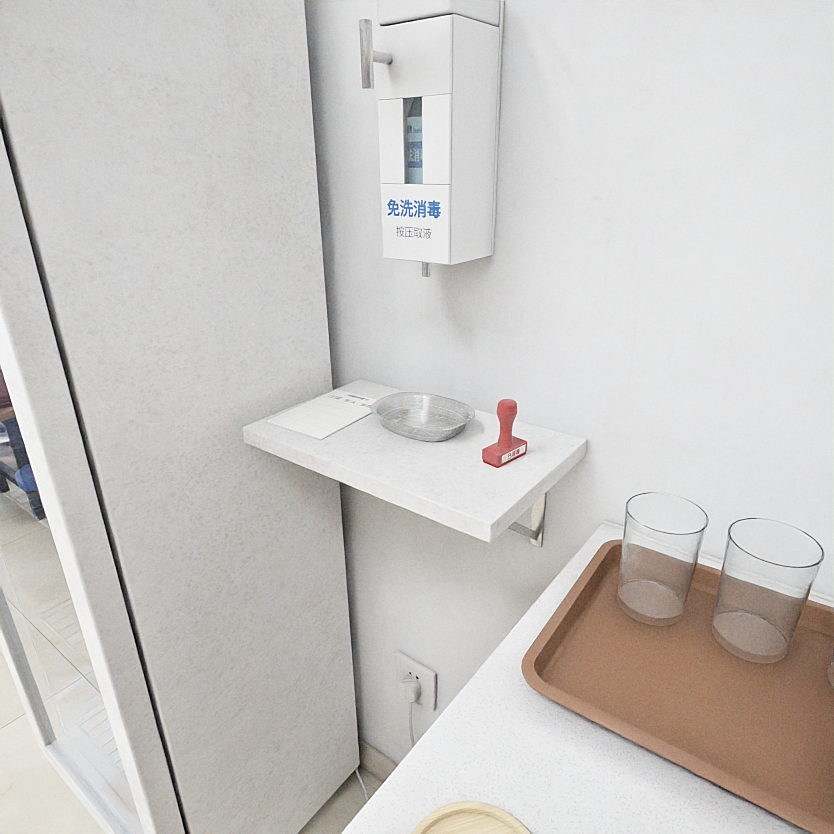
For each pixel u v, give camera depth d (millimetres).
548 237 643
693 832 383
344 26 715
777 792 402
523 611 846
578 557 648
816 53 462
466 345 757
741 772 416
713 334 573
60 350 589
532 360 705
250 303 739
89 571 652
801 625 545
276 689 955
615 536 683
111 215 583
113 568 675
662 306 594
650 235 579
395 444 685
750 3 477
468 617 922
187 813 861
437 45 548
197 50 613
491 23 584
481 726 456
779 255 520
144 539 698
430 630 990
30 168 520
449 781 416
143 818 834
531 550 801
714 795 405
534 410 726
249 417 780
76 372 592
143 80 578
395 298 804
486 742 444
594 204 602
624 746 440
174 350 672
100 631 680
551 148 611
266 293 755
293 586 929
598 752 435
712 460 613
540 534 777
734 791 387
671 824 388
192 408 708
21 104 504
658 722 453
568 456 654
